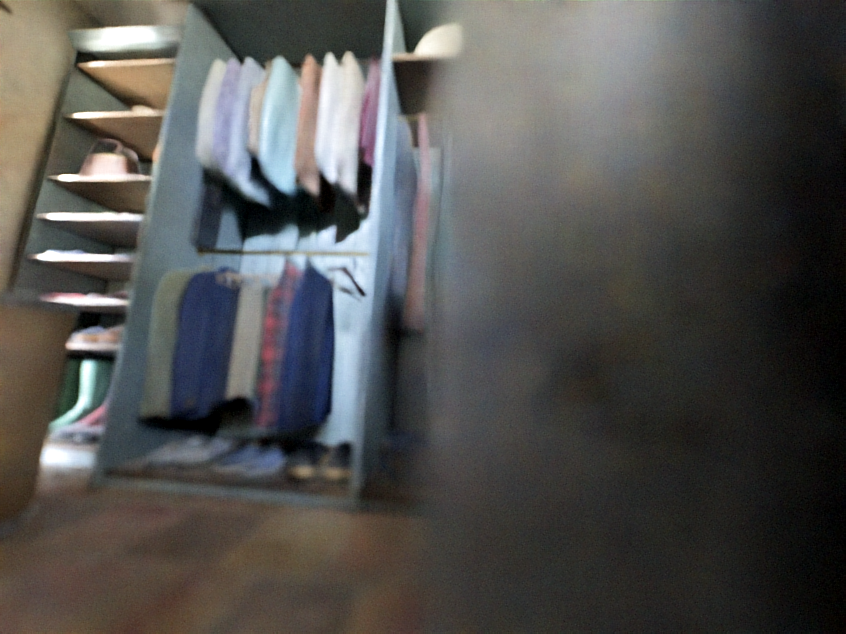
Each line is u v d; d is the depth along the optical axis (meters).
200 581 0.698
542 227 0.081
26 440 0.891
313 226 1.853
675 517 0.073
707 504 0.074
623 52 0.092
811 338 0.083
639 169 0.087
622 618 0.068
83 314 1.796
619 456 0.074
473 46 0.108
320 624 0.600
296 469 1.139
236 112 1.409
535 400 0.074
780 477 0.075
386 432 1.509
